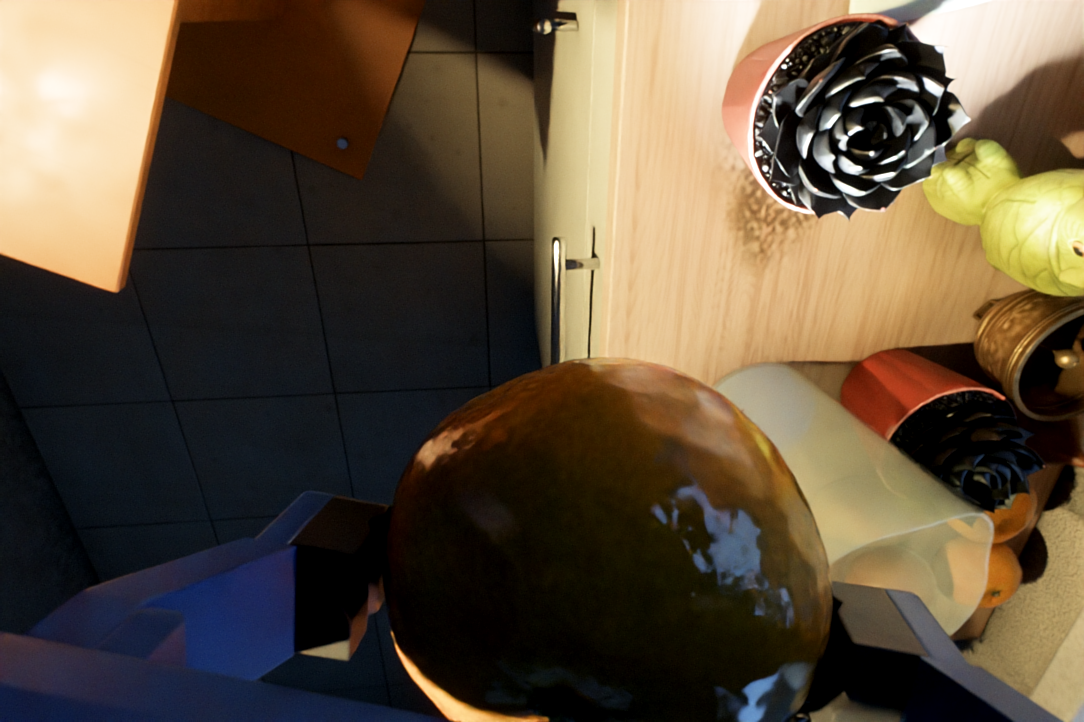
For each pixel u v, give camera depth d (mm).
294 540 87
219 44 1002
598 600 68
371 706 53
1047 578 550
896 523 462
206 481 1405
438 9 1022
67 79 364
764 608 69
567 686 73
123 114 375
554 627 69
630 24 333
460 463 78
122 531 1446
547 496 71
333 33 1011
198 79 1022
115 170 389
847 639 82
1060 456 426
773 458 80
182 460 1373
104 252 412
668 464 71
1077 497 519
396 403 1361
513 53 1065
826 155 264
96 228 404
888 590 93
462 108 1096
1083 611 410
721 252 400
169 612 69
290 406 1338
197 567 78
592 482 70
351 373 1316
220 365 1276
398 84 1067
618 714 73
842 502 462
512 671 74
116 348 1237
